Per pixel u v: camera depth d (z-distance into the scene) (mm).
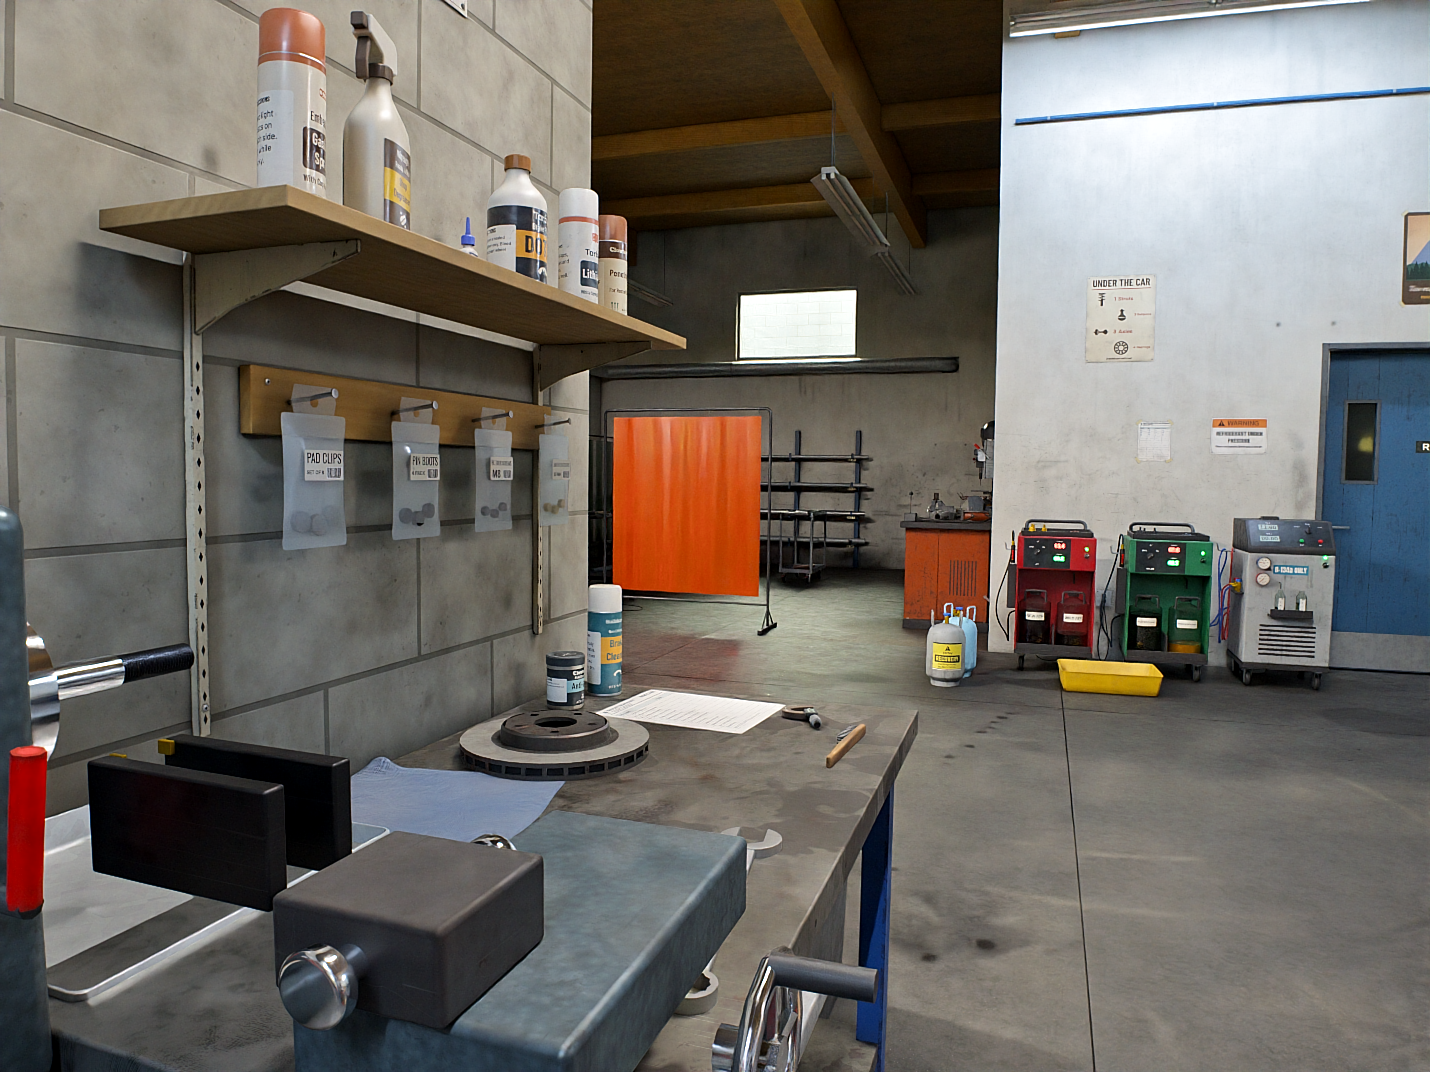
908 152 10760
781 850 1062
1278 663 5862
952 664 5885
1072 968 2496
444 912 446
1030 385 6941
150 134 964
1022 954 2573
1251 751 4527
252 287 987
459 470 1522
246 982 579
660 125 10033
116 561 949
